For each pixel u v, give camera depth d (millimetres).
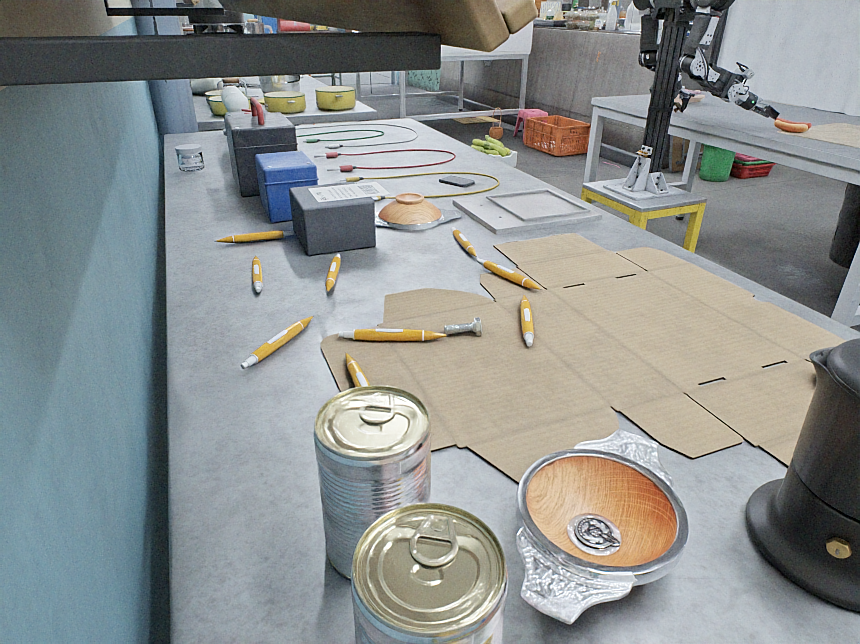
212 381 593
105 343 435
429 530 293
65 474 284
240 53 191
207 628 360
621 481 432
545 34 5523
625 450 448
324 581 390
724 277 822
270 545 415
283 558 405
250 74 195
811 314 726
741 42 2976
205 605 374
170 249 907
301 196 901
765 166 4291
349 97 2054
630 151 4603
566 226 1007
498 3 200
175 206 1097
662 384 586
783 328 688
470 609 255
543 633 358
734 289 781
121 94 900
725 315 717
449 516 299
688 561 405
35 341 276
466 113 5489
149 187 1097
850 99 2520
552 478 433
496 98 6435
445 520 298
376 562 276
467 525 296
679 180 4251
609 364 618
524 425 529
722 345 654
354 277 818
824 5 2563
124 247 625
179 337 671
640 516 413
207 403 561
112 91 787
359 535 365
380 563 276
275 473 478
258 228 992
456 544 284
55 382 295
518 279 784
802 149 1970
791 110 2625
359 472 339
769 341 662
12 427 229
